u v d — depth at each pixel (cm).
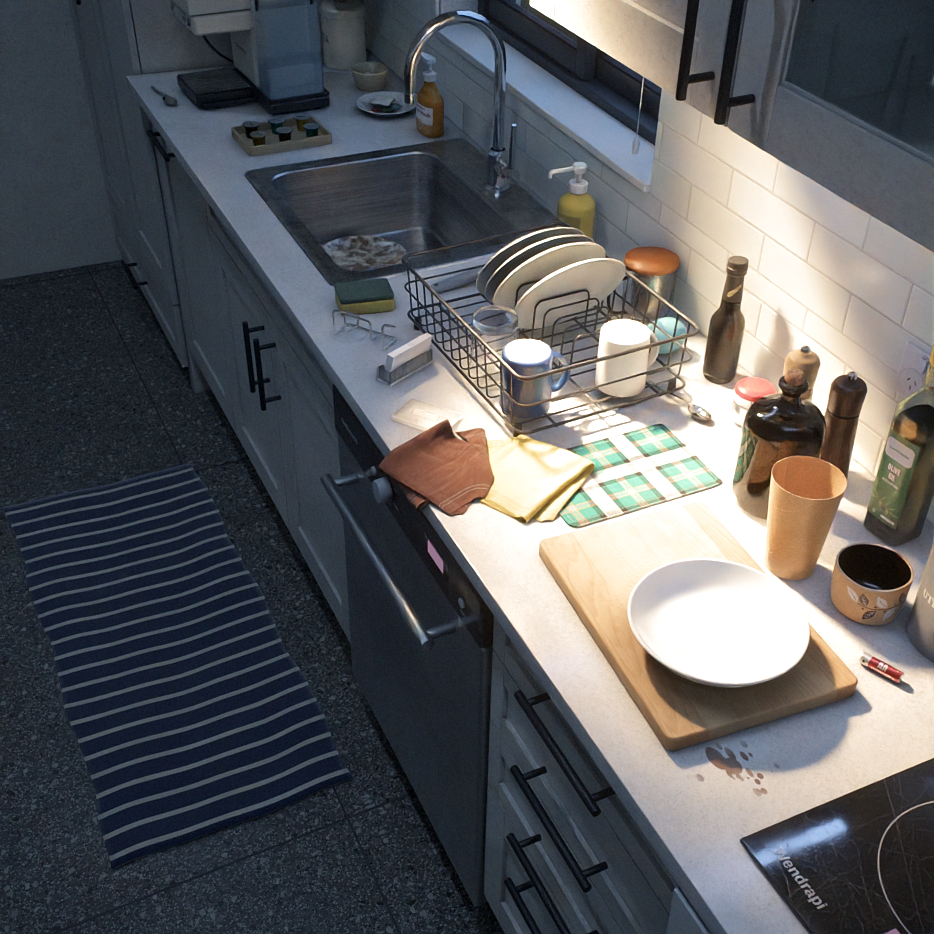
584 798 140.6
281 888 222.1
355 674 247.2
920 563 160.0
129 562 290.1
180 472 318.0
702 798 128.8
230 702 255.9
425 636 176.5
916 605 146.3
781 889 119.9
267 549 295.9
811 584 156.1
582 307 201.7
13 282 397.4
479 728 180.8
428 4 274.4
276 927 216.0
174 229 312.1
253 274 247.1
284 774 240.9
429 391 189.7
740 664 140.0
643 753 133.3
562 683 141.1
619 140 224.6
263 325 248.9
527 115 244.1
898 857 123.3
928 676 144.0
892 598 147.0
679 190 201.5
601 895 155.3
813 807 128.4
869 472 175.7
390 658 218.2
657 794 129.0
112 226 404.6
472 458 172.9
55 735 249.0
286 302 210.9
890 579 153.8
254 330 247.9
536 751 166.3
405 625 203.7
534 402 178.8
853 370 173.2
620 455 176.9
